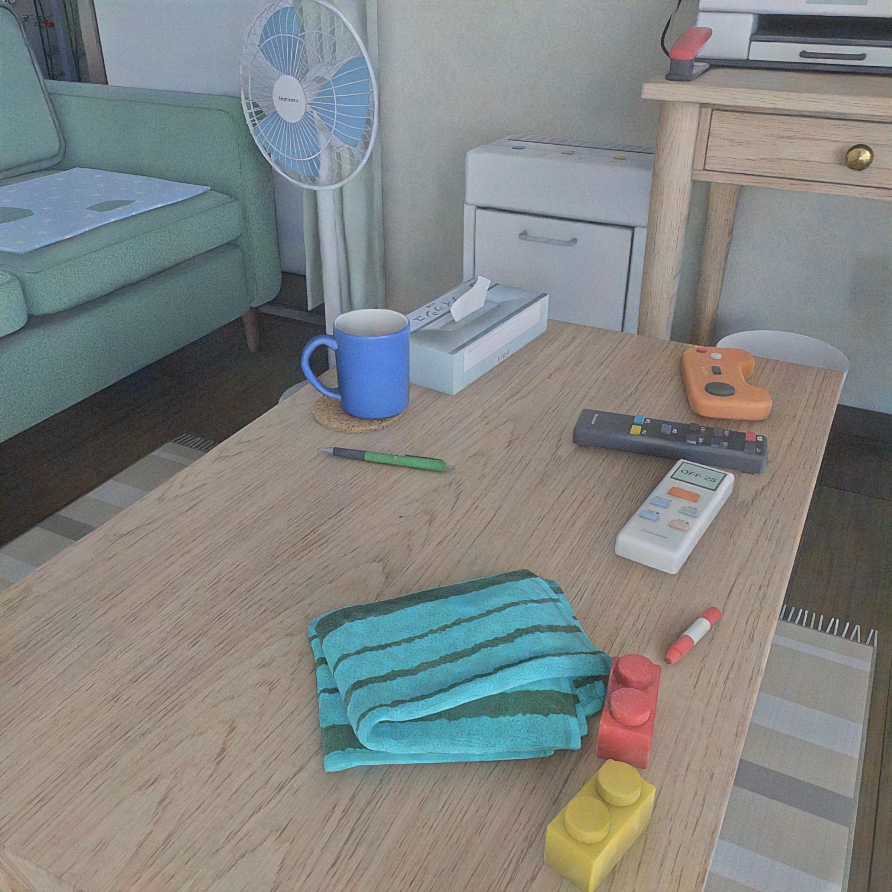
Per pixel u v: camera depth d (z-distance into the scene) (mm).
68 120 2086
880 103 1102
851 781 1089
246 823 519
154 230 1724
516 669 581
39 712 594
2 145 1927
